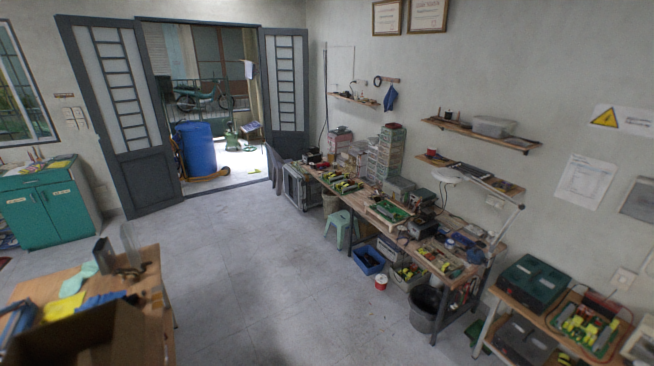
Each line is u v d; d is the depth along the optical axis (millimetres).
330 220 2991
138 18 2877
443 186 2399
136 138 3161
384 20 2555
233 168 4892
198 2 3117
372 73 2888
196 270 2669
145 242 3024
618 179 1429
